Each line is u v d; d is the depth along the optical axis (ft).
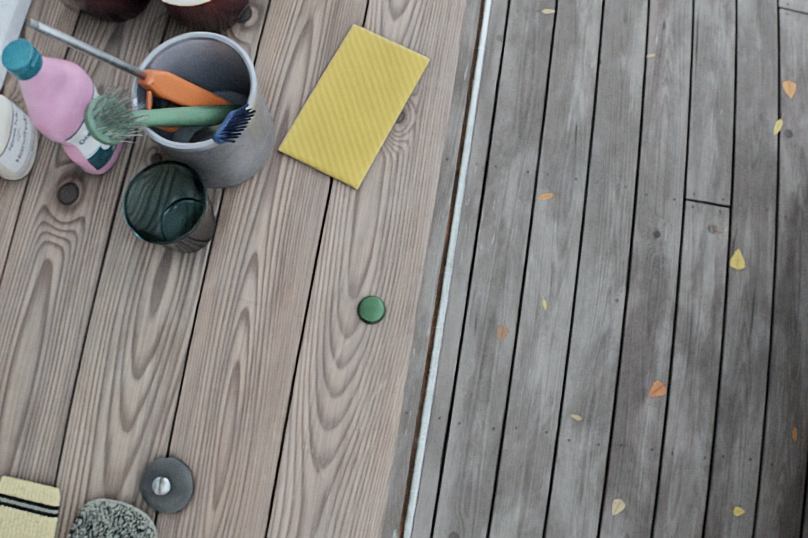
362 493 2.569
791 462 5.479
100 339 2.672
